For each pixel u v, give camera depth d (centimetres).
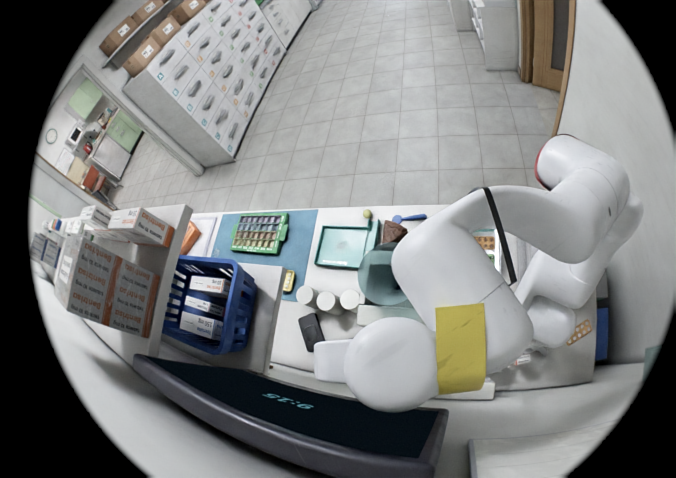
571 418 27.6
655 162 60.0
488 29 199.0
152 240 30.8
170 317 61.7
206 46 233.8
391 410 17.4
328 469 12.9
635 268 82.9
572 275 43.1
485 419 37.3
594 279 40.1
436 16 313.6
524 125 204.2
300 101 306.8
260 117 320.3
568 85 117.6
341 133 261.8
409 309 69.5
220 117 266.1
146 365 20.6
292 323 100.9
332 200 232.2
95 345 27.7
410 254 22.2
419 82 261.1
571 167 28.9
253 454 17.5
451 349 18.4
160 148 402.5
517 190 23.5
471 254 21.1
